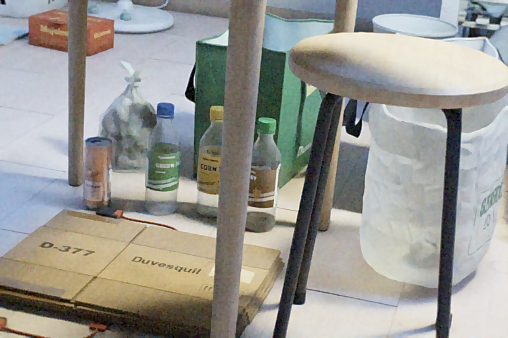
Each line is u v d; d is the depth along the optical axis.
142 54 3.079
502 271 1.852
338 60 1.360
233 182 1.220
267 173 1.883
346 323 1.627
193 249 1.766
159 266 1.695
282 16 3.578
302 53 1.380
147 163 1.942
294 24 2.321
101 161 1.926
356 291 1.733
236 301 1.286
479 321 1.668
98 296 1.584
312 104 2.174
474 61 1.411
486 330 1.642
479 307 1.714
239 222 1.242
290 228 1.957
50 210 1.949
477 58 1.428
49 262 1.680
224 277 1.266
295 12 3.561
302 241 1.398
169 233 1.821
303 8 3.559
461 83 1.297
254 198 1.902
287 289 1.418
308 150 2.239
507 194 2.217
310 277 1.768
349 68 1.325
